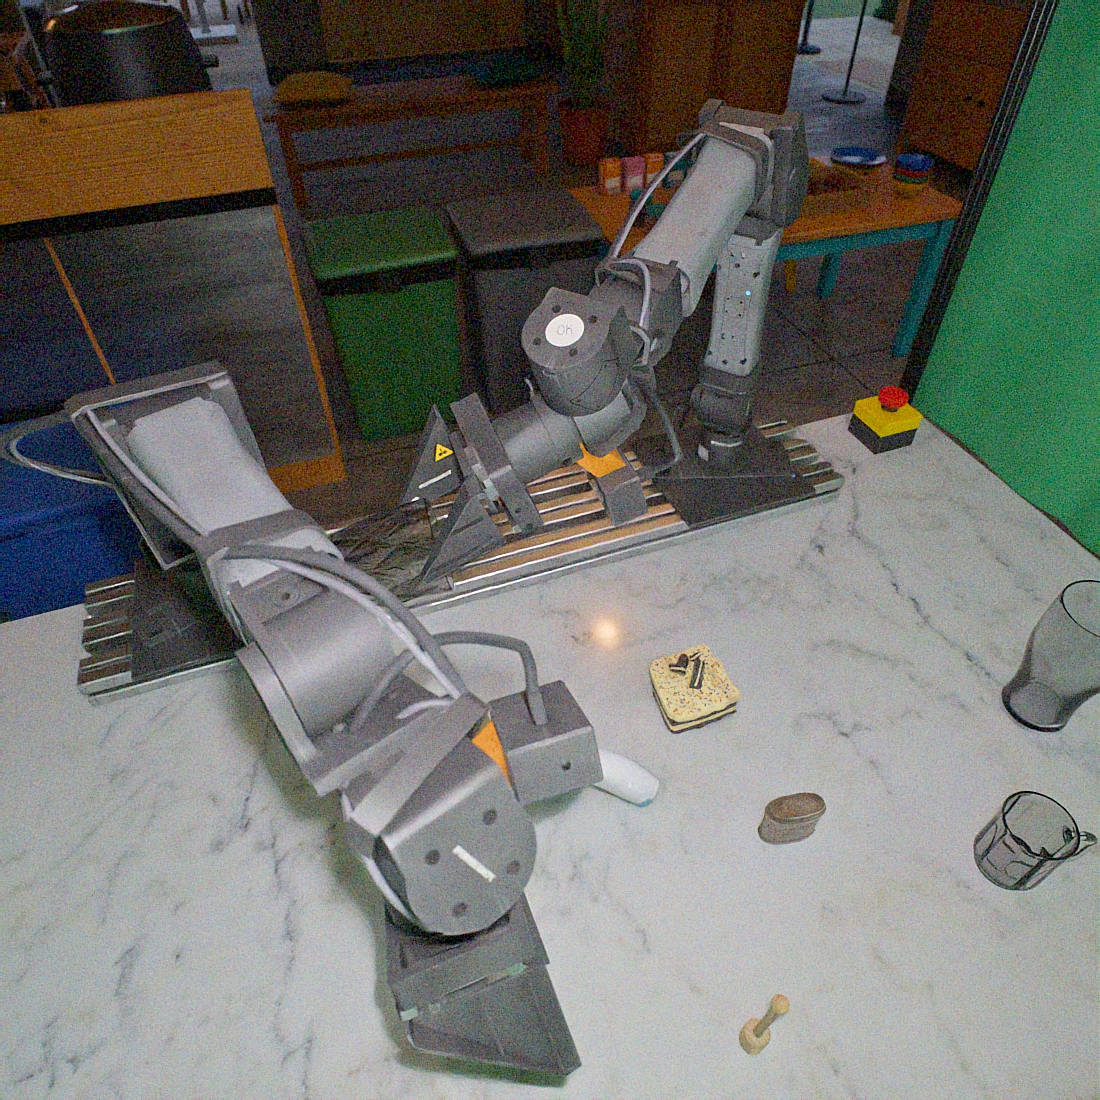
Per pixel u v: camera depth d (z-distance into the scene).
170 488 0.419
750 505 0.965
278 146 4.635
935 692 0.816
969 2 3.729
